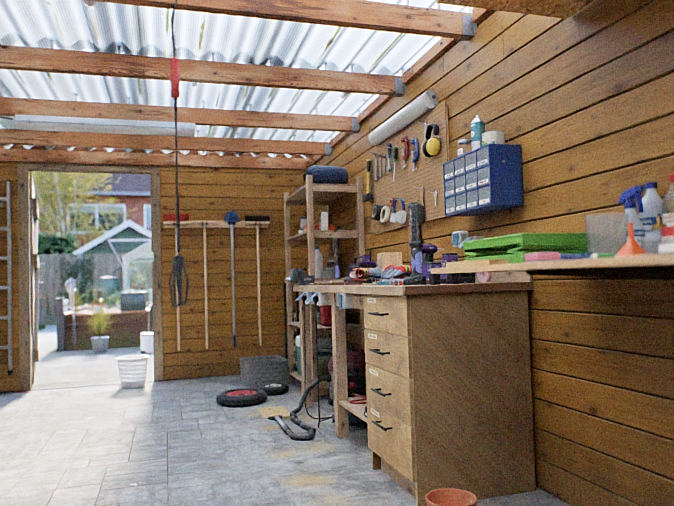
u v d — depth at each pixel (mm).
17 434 3731
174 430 3714
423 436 2351
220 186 5901
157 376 5643
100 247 17173
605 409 2115
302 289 4040
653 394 1910
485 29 2850
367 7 2793
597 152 2131
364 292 2779
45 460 3147
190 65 3430
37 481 2808
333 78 3683
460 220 3126
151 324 11027
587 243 1799
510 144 2567
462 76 3076
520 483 2469
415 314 2364
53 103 4053
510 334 2487
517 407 2481
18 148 5366
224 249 5886
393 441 2520
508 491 2451
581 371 2234
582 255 1607
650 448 1921
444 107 3229
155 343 5652
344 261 5164
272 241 6031
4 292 5300
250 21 3091
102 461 3099
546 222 2422
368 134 4499
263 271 5989
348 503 2413
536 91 2470
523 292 2515
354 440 3358
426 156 3325
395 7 2837
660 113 1857
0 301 5286
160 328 5671
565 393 2326
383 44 3366
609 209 2078
